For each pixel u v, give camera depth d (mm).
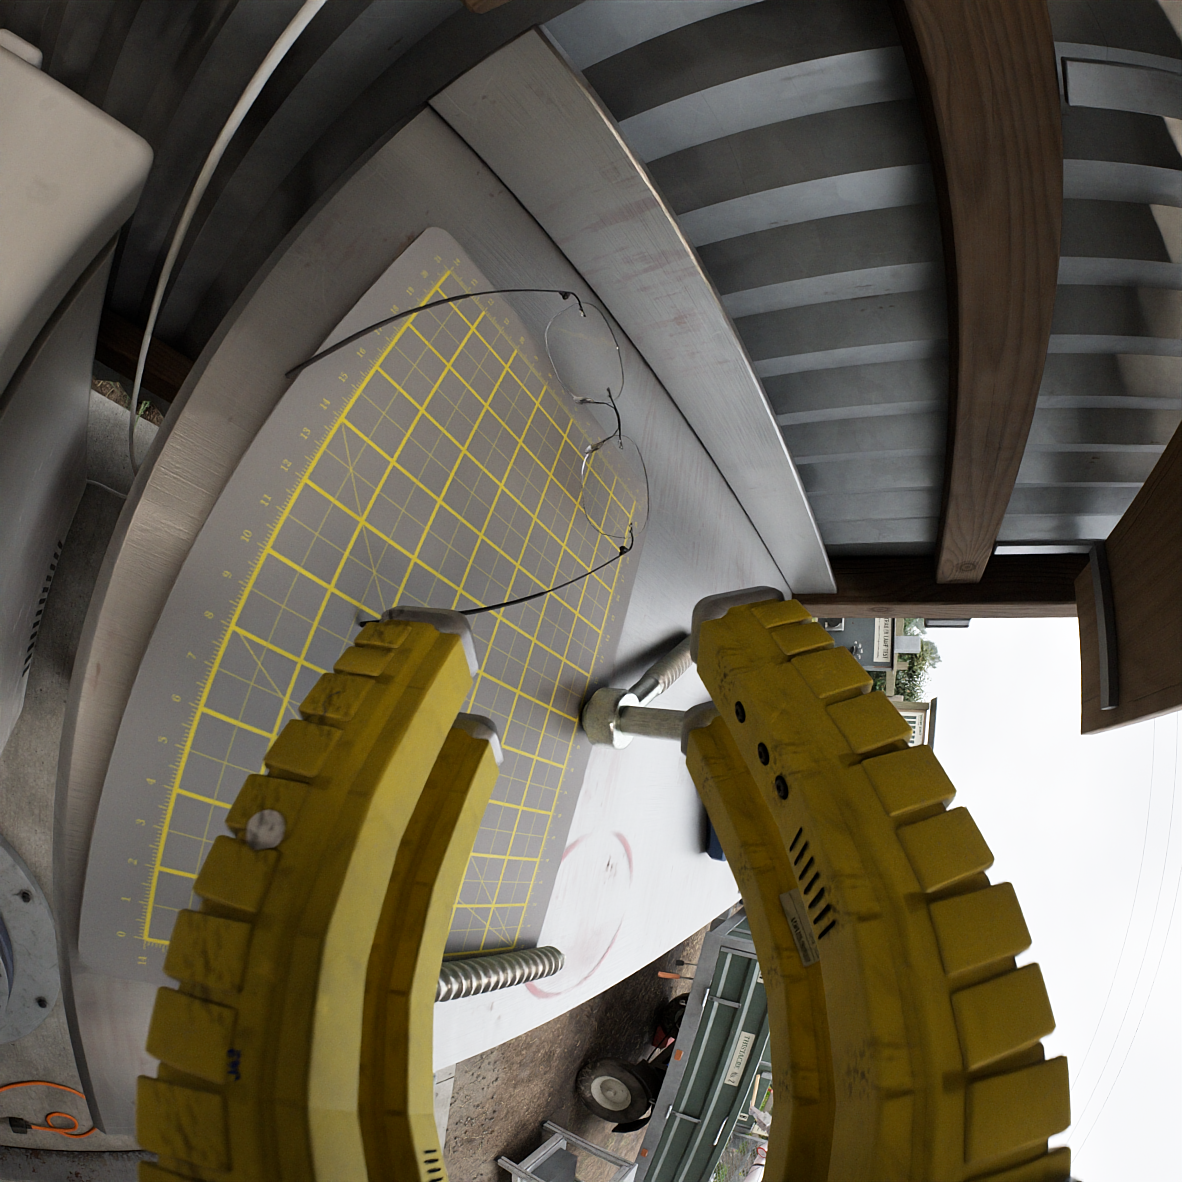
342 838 54
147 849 89
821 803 56
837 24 120
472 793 97
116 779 86
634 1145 2334
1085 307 211
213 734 112
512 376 220
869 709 66
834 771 59
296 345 135
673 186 252
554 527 246
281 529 134
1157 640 258
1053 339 248
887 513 564
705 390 352
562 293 207
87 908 68
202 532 112
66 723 79
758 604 91
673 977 1740
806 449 489
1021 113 100
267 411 129
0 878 319
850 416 434
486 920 198
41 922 360
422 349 176
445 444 188
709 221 271
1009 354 241
